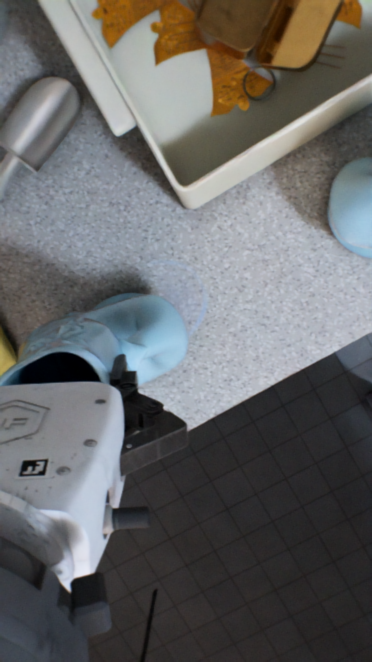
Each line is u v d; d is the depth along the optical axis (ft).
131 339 1.279
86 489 0.624
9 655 0.376
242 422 4.814
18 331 1.763
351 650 5.098
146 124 1.546
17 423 0.739
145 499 4.973
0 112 1.660
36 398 0.809
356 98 1.341
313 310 1.703
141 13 1.493
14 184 1.691
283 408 4.775
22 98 1.556
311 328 1.712
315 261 1.680
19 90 1.648
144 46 1.518
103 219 1.694
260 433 4.821
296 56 1.405
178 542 5.021
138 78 1.532
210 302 1.716
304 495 4.888
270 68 1.445
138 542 5.042
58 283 1.732
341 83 1.506
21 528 0.567
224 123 1.538
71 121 1.631
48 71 1.635
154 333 1.313
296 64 1.401
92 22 1.515
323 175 1.640
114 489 0.718
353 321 1.702
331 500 4.882
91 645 5.231
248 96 1.510
